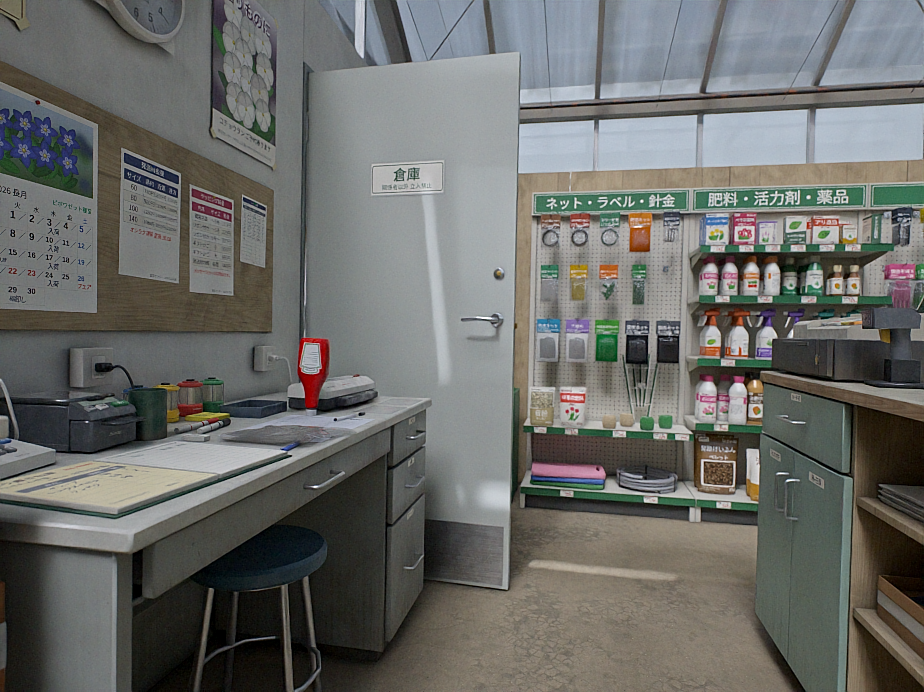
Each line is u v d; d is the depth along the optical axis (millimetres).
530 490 3144
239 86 1843
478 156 2140
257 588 1202
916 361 1265
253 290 1933
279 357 1990
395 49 3203
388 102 2224
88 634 683
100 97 1320
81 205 1257
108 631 678
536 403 3249
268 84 2013
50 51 1193
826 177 3271
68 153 1222
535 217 3507
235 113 1825
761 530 1792
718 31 3124
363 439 1414
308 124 2310
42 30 1175
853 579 1249
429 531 2210
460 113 2155
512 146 2108
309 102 2307
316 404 1565
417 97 2195
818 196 3176
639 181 3472
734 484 3074
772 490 1702
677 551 2575
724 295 3008
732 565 2429
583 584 2216
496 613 1973
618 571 2344
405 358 2224
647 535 2775
